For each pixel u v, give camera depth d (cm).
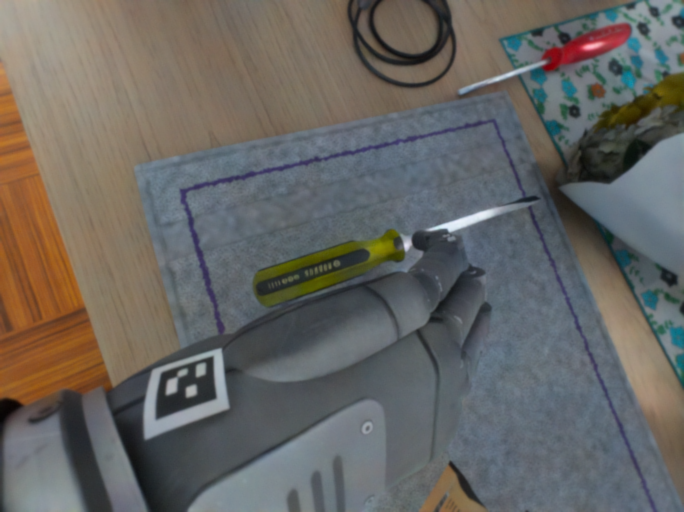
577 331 26.1
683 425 26.8
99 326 20.4
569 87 31.4
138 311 20.9
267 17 26.8
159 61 24.4
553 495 23.2
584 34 29.9
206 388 5.1
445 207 26.0
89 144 22.3
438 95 28.5
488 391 23.8
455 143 27.4
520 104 30.0
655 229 21.3
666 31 35.6
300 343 5.8
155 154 23.0
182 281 21.4
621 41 30.9
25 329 79.5
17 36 22.8
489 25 31.1
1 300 79.7
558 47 29.2
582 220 28.8
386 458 6.6
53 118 22.2
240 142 24.3
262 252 22.7
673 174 18.0
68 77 22.9
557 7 33.3
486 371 24.1
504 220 26.8
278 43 26.5
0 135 86.6
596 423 24.9
